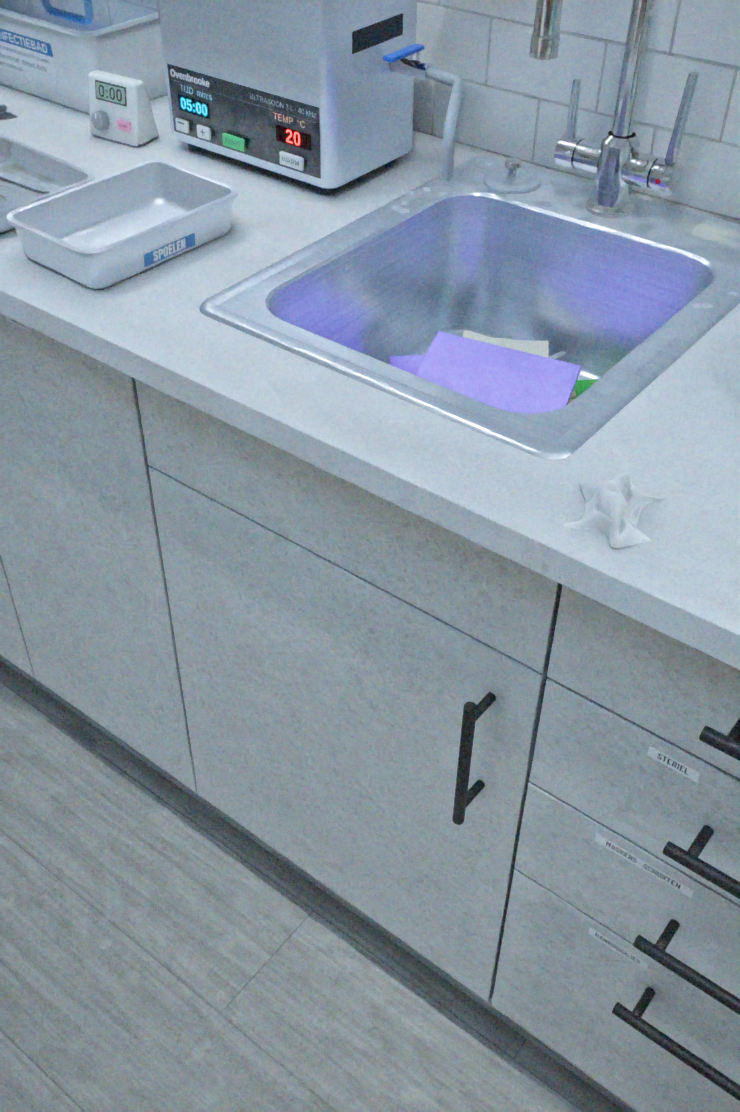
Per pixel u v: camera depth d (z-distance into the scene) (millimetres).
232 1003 1460
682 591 750
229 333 1016
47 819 1679
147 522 1218
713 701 820
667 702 851
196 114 1302
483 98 1327
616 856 995
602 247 1200
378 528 964
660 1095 1165
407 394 931
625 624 835
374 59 1197
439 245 1281
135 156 1341
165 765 1551
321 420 907
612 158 1172
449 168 1121
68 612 1484
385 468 857
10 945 1522
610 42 1195
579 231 1208
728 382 955
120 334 1013
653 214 1215
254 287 1081
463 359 1224
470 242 1295
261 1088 1377
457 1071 1394
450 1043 1421
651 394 940
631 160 1169
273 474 1021
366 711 1136
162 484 1156
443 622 979
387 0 1175
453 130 1105
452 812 1133
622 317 1224
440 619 976
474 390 1184
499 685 972
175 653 1350
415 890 1274
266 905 1569
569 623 873
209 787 1494
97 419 1170
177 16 1242
